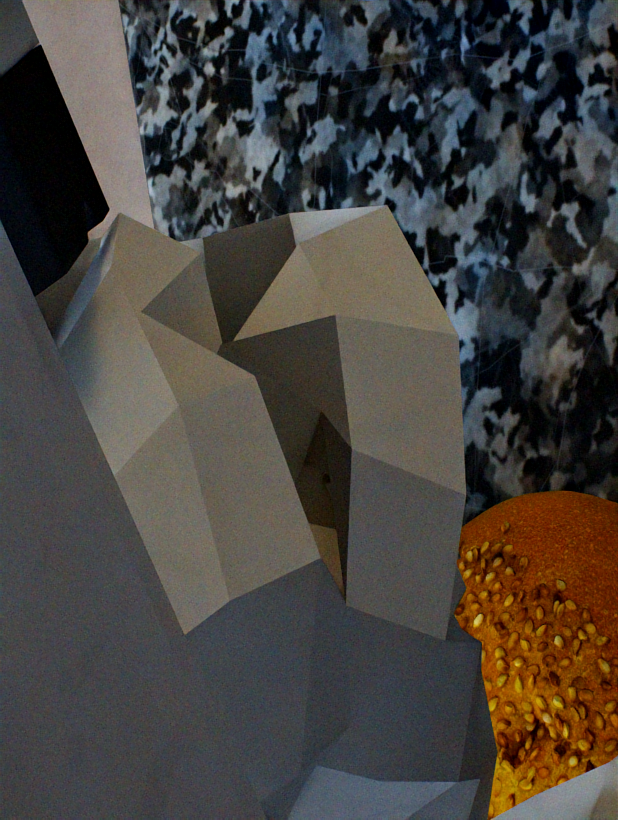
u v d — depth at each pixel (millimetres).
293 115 387
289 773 115
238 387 116
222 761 81
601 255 346
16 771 63
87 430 81
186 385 115
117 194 1660
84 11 1694
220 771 80
